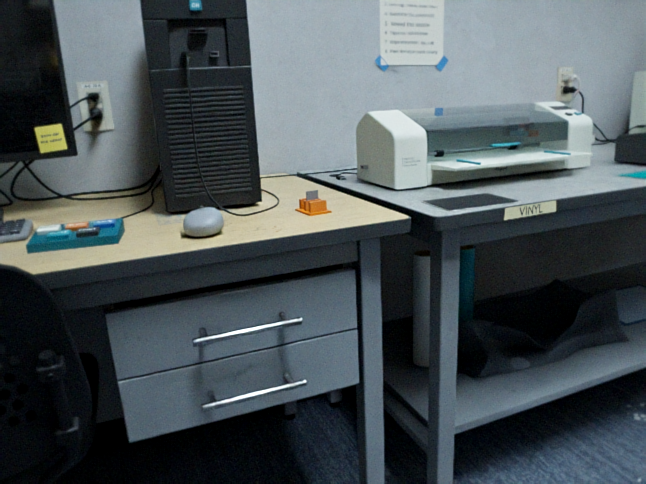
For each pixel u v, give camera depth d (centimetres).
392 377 131.5
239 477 132.7
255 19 132.2
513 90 167.9
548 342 139.7
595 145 175.0
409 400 121.1
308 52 139.5
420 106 156.3
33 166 121.0
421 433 112.1
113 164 127.7
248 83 92.9
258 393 80.3
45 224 94.0
